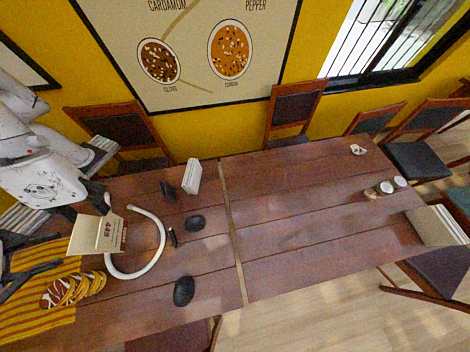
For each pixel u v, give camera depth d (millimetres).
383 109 980
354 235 603
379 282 1158
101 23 576
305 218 633
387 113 1034
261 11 643
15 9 517
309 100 1018
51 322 470
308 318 1054
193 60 749
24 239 297
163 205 654
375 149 818
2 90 448
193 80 834
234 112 1117
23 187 249
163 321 475
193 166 632
